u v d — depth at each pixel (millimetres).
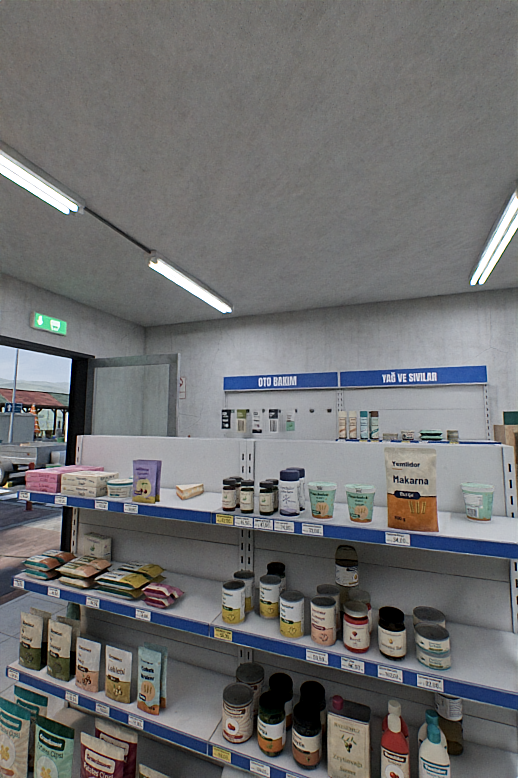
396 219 2009
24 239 2249
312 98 1255
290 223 2060
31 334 2978
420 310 3255
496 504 1149
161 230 2142
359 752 967
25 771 1285
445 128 1377
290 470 1161
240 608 1149
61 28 1026
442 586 1179
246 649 1382
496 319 3029
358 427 3294
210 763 1393
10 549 4099
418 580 1206
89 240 2262
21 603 2888
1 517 5445
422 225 2068
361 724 972
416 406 3136
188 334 4125
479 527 1016
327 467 1353
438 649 928
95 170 1625
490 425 2966
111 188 1752
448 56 1101
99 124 1369
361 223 2054
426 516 975
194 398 4009
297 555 1359
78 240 2262
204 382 3984
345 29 1028
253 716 1193
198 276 2825
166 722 1174
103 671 1414
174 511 1224
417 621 1043
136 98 1257
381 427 3222
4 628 2533
